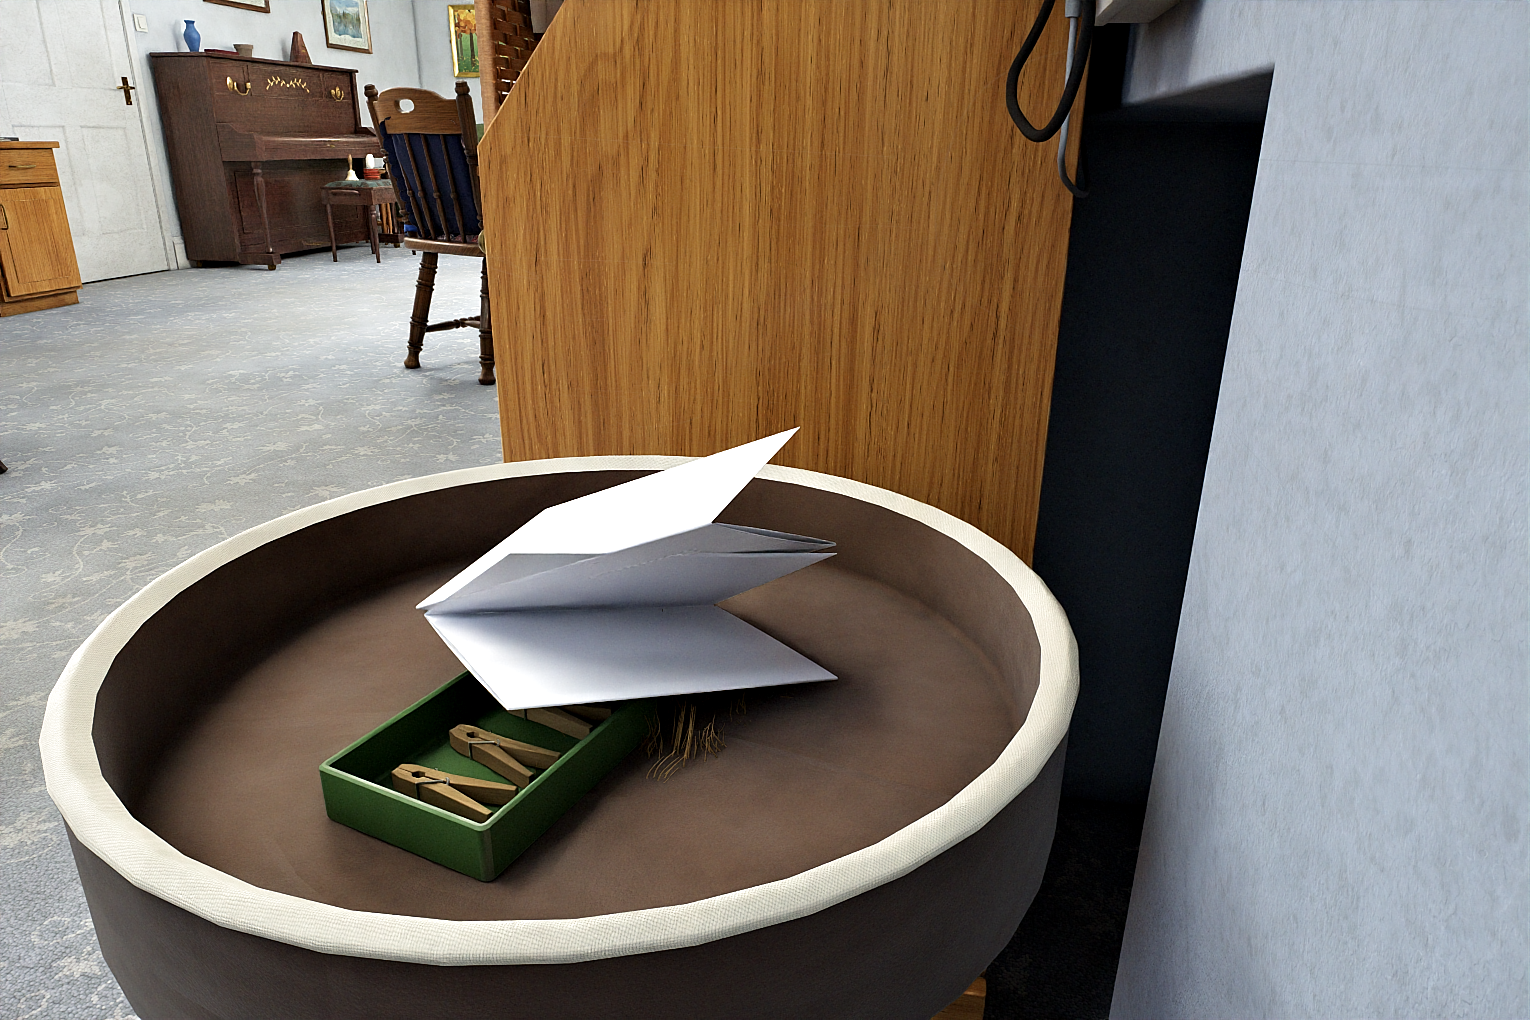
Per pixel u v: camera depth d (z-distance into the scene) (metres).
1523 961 0.150
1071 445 1.067
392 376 3.331
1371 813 0.205
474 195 3.045
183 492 2.224
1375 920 0.200
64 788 0.280
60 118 5.131
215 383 3.213
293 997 0.243
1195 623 0.356
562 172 0.670
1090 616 1.128
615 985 0.237
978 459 0.681
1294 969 0.239
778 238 0.657
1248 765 0.286
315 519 0.491
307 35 6.991
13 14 4.832
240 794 0.360
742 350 0.688
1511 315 0.168
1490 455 0.171
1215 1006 0.297
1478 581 0.172
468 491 0.549
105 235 5.466
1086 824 1.168
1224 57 0.375
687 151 0.649
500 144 0.671
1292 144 0.289
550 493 0.570
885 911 0.262
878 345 0.668
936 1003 0.292
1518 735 0.156
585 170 0.666
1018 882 0.313
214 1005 0.256
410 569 0.539
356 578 0.515
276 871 0.322
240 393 3.090
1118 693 1.154
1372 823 0.205
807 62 0.617
